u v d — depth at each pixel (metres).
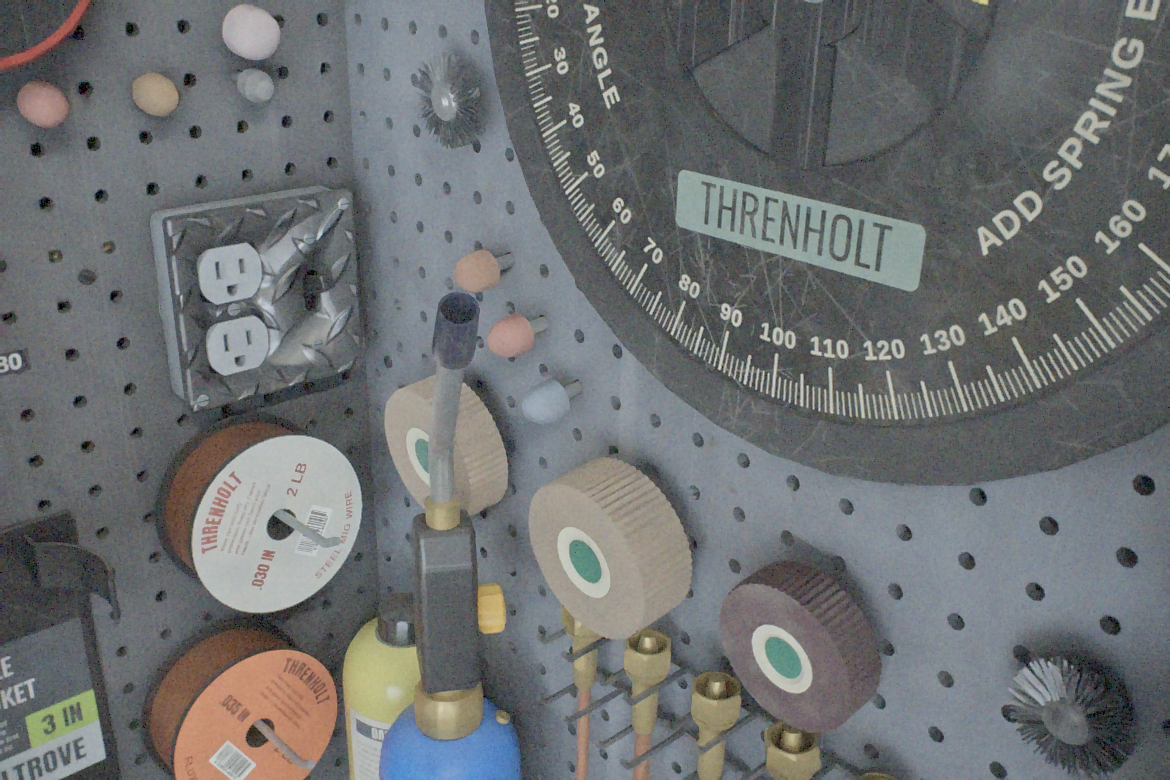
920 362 0.365
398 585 0.719
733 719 0.473
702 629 0.508
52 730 0.606
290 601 0.623
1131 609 0.352
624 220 0.452
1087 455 0.334
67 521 0.577
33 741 0.601
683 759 0.542
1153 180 0.298
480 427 0.560
